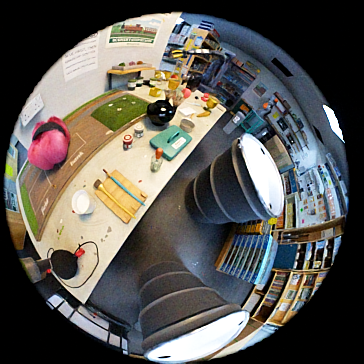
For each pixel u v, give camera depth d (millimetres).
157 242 963
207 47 689
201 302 297
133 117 334
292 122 1554
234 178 511
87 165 256
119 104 306
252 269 588
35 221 99
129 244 867
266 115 2007
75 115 251
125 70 277
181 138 373
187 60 852
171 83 459
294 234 1116
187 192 1131
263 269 529
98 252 197
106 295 541
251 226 972
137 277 765
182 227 1094
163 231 1019
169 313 242
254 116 2204
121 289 646
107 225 233
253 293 920
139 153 328
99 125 284
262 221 881
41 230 110
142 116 362
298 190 1317
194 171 1372
